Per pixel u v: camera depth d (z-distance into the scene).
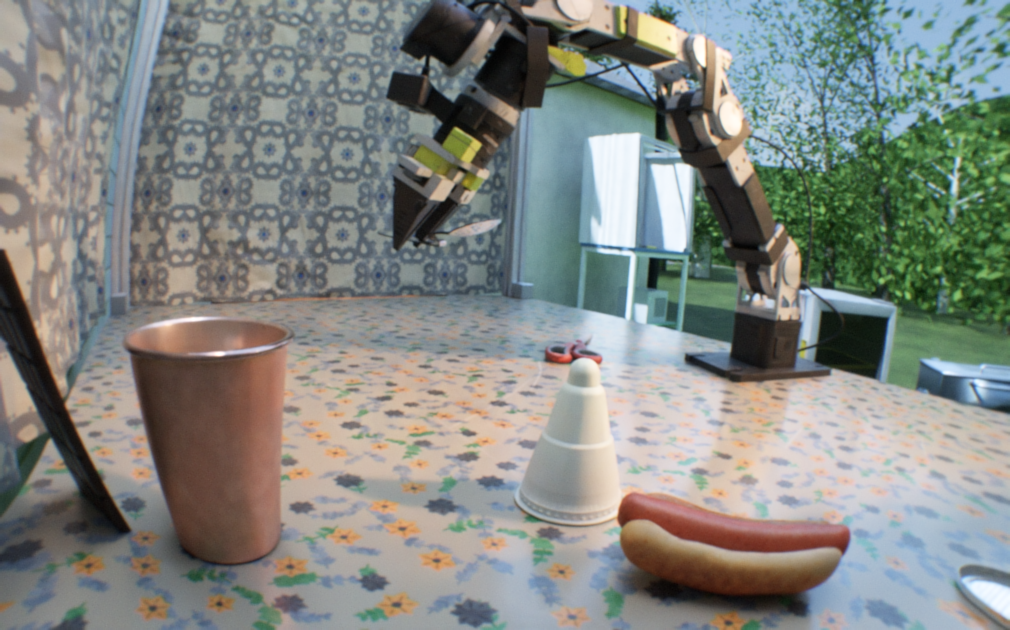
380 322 0.890
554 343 0.804
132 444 0.323
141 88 0.761
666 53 0.499
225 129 0.945
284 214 1.063
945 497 0.274
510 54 0.436
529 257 4.856
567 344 0.748
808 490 0.319
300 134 1.051
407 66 1.140
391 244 1.203
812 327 1.440
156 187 0.872
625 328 0.977
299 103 1.033
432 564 0.246
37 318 0.294
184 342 0.251
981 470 0.316
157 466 0.205
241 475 0.211
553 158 4.831
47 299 0.347
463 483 0.338
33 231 0.281
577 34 0.509
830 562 0.183
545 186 4.830
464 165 0.457
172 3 0.788
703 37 0.513
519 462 0.376
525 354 0.720
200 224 0.962
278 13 0.935
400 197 0.446
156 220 0.884
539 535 0.279
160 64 0.816
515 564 0.250
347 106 1.084
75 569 0.174
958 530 0.234
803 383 0.622
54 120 0.322
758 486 0.334
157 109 0.839
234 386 0.201
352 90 1.082
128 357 0.544
